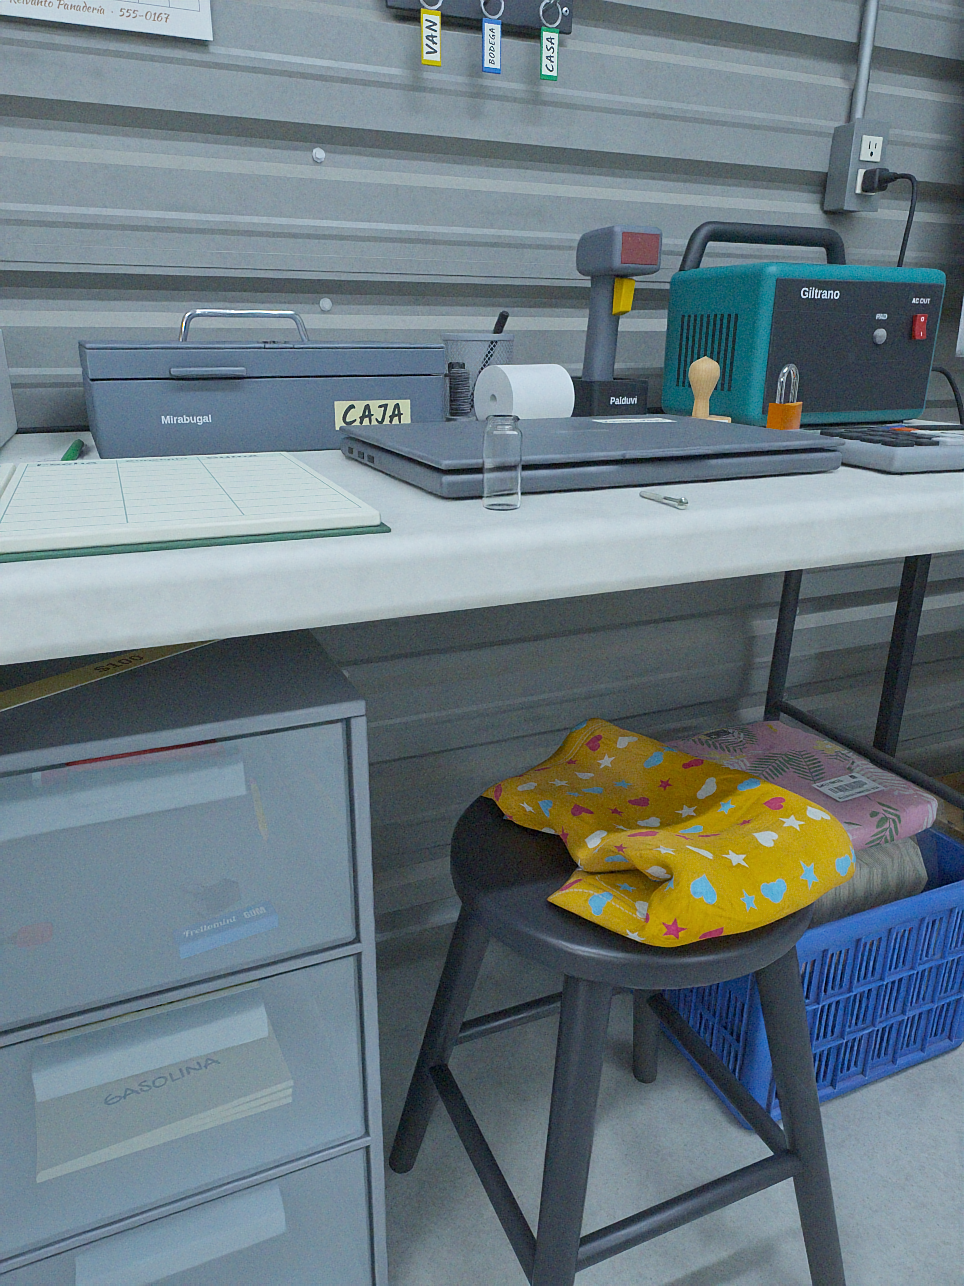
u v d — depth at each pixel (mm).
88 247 893
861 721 1577
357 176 981
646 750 794
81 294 921
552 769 795
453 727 1243
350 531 460
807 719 1307
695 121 1106
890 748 1349
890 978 992
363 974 686
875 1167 949
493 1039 1117
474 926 791
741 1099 832
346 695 620
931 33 1199
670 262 1153
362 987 692
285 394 755
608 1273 840
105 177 882
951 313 1391
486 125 1010
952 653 1617
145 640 419
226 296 976
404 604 465
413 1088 891
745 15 1089
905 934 986
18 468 599
